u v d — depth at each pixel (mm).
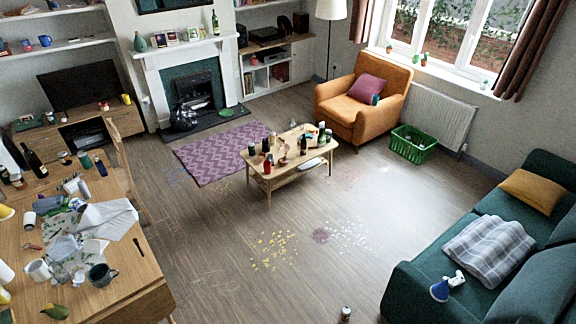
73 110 3561
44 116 3456
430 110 3641
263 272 2535
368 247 2728
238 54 4260
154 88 3744
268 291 2411
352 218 2980
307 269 2559
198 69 4002
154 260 1778
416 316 1922
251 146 2910
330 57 4785
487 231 2267
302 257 2646
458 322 1675
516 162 3187
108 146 3833
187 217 2974
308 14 4730
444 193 3249
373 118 3478
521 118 2997
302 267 2573
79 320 1520
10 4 2936
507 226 2252
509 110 3055
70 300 1596
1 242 1865
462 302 1906
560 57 2591
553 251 1880
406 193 3245
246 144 3877
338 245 2742
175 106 3886
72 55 3429
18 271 1719
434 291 1755
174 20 3544
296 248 2715
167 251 2681
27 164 3558
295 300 2358
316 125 4194
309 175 3449
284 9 4751
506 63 2737
